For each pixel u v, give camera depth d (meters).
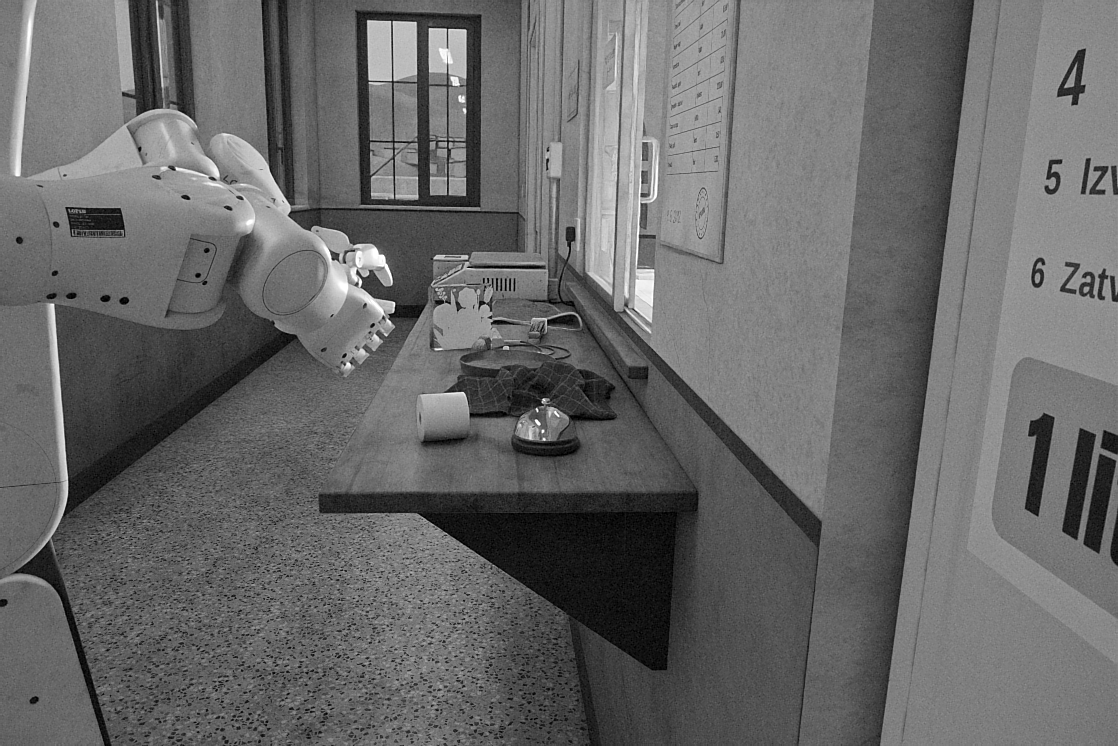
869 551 0.572
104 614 2.341
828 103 0.558
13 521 0.655
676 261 1.021
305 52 6.808
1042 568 0.410
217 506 3.145
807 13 0.596
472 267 2.263
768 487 0.671
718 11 0.819
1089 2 0.379
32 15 0.626
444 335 1.625
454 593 2.522
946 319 0.501
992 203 0.455
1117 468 0.361
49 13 2.873
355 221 7.512
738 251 0.763
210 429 4.116
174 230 0.542
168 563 2.665
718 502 0.820
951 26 0.497
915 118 0.508
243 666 2.110
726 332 0.800
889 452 0.557
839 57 0.540
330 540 2.873
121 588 2.493
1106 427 0.367
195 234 0.552
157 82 4.018
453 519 0.985
